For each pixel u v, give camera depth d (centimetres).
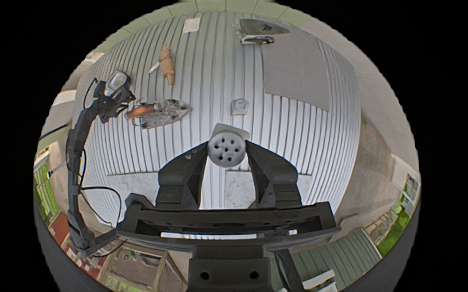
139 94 28.5
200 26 13.3
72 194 10.9
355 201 180.1
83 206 159.1
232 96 34.2
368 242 178.6
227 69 27.6
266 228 8.6
